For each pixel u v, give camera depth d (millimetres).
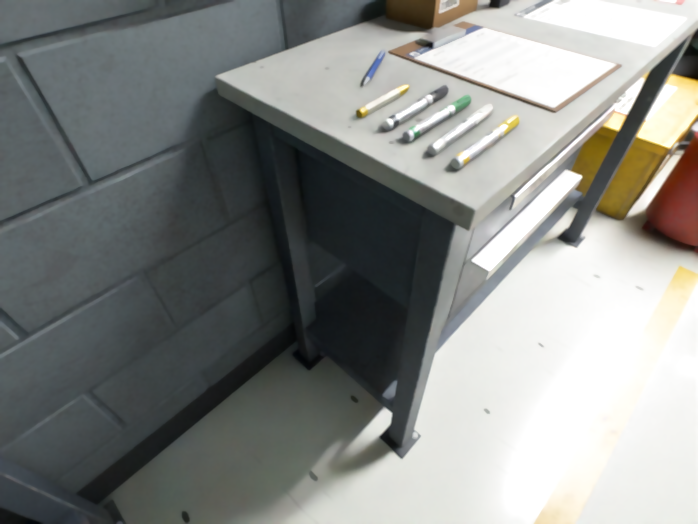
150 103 629
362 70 676
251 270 1008
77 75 542
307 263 998
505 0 893
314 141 565
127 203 685
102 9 525
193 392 1092
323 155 637
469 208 433
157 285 819
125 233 710
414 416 1002
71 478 922
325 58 713
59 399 788
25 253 608
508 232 711
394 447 1121
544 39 764
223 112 728
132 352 862
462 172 475
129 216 699
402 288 771
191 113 685
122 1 537
